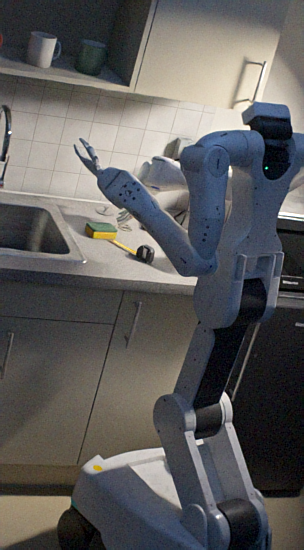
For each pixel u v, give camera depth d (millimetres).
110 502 3123
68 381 3402
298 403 3775
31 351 3300
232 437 3169
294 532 3808
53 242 3481
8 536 3375
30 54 3190
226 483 3183
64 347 3333
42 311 3242
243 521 3030
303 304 3583
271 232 2921
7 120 3271
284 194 2896
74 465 3666
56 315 3266
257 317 2988
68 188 3707
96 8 3393
